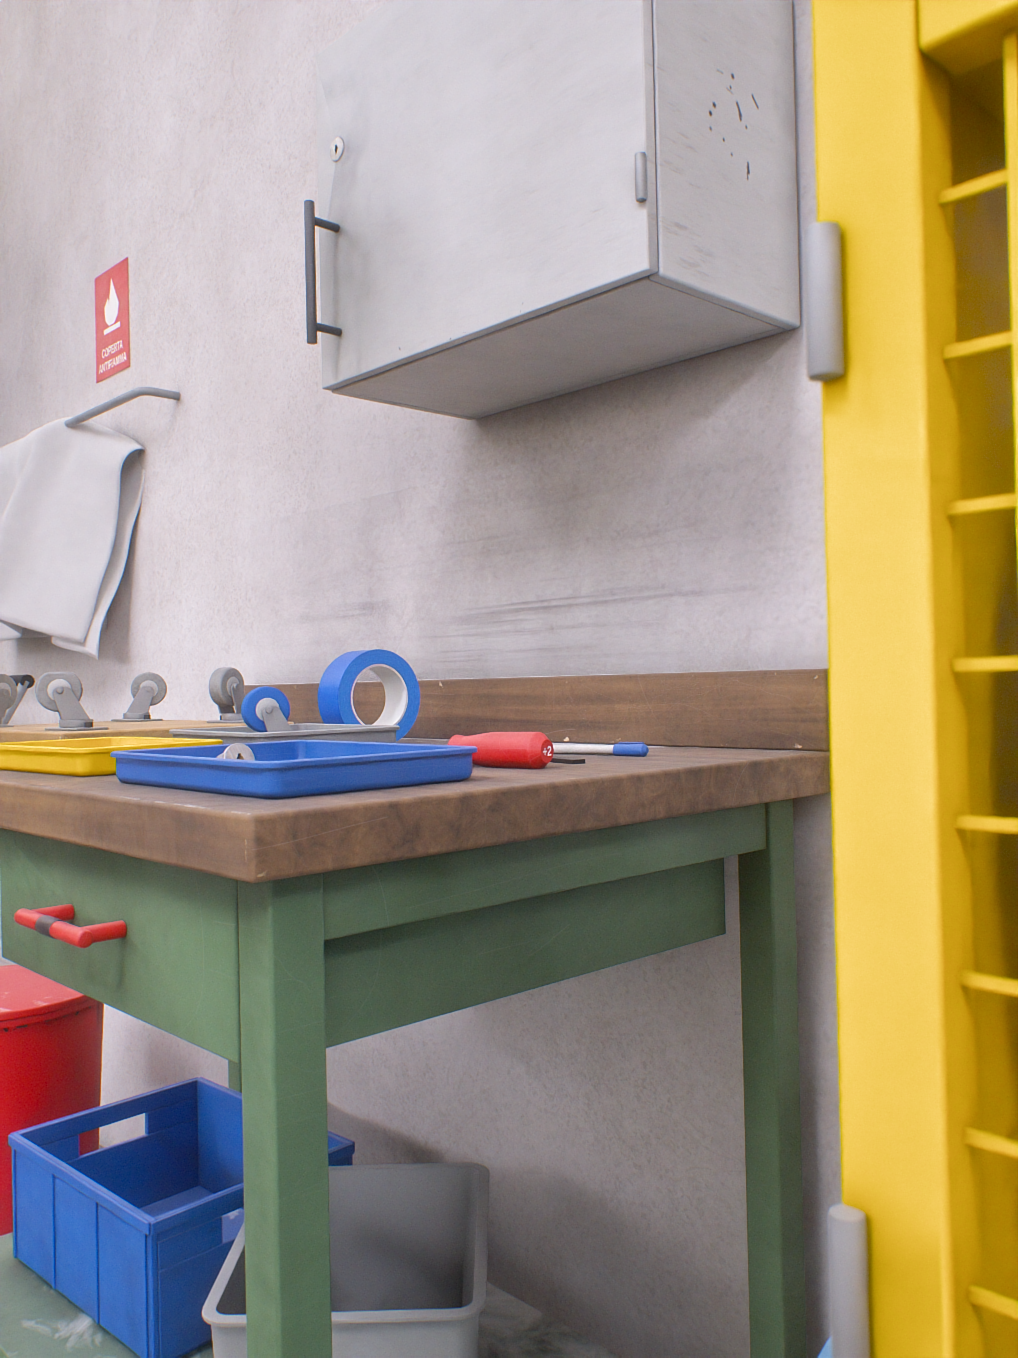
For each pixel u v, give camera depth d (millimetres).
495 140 1089
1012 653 348
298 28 1771
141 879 808
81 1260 1340
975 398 334
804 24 1111
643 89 954
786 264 1095
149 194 2152
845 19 295
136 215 2193
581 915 929
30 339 2599
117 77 2251
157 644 2143
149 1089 2183
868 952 292
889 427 287
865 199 291
